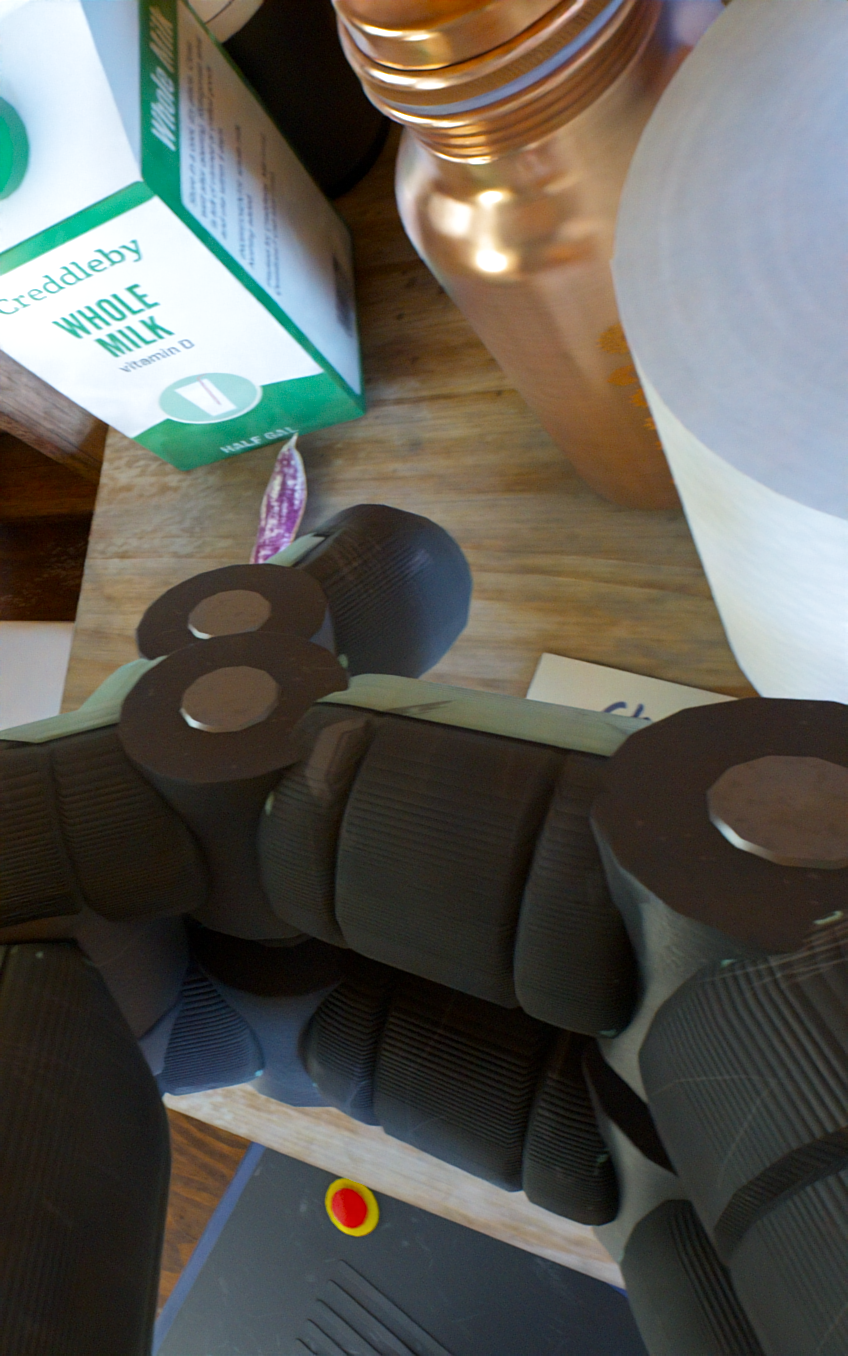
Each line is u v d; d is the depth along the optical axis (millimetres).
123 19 327
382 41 192
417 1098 95
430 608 127
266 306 378
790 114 167
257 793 84
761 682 321
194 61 355
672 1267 77
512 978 75
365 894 79
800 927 58
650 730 73
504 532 410
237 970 105
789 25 170
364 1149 403
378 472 449
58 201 332
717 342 168
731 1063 57
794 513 162
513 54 185
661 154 178
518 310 251
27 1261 73
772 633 245
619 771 71
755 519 177
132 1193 81
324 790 81
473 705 82
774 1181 54
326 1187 933
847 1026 54
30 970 90
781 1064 55
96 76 307
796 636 231
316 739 83
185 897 93
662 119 179
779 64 169
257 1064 109
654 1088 64
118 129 312
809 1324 50
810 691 274
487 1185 373
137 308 378
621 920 67
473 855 73
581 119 204
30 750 95
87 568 545
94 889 91
